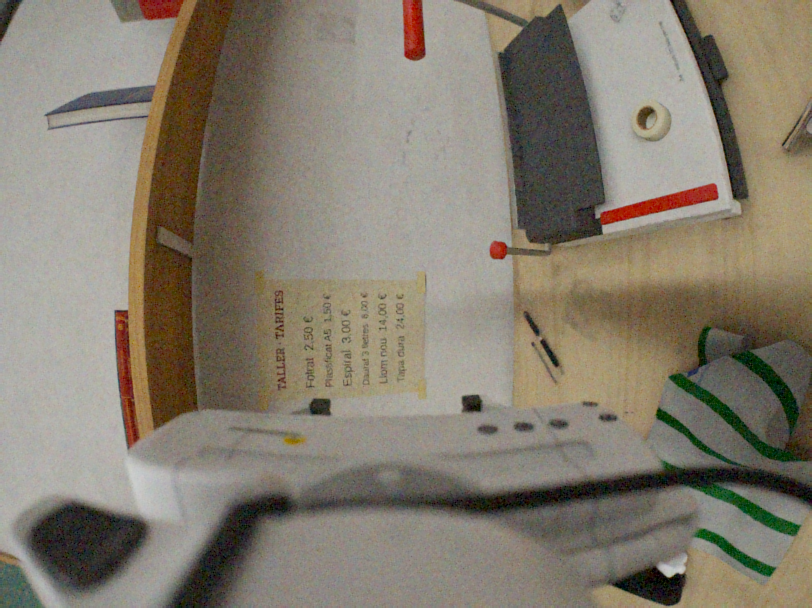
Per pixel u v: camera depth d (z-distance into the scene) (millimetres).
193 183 490
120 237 485
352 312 602
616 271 433
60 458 423
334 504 63
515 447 112
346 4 612
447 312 656
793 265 195
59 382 437
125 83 478
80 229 459
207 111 514
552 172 423
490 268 686
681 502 77
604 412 130
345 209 605
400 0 650
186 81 381
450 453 113
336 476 86
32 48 389
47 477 407
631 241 405
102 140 469
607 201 395
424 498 65
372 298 613
